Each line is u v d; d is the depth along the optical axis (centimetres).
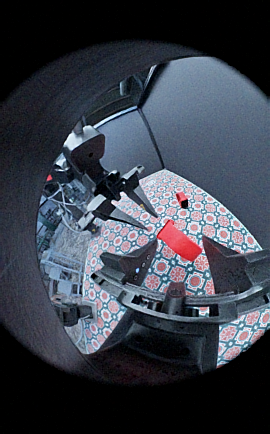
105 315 13.4
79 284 88.3
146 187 57.5
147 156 58.6
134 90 53.8
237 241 12.7
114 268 6.2
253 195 7.9
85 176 12.0
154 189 51.2
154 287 17.4
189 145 23.9
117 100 285.5
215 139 11.6
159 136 39.6
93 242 42.7
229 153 10.2
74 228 263.2
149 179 65.1
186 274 16.3
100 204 9.8
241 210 13.4
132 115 33.6
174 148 35.3
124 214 11.2
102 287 5.0
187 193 36.1
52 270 78.4
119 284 5.3
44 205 442.1
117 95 231.9
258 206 6.9
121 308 14.9
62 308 7.3
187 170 36.9
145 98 17.8
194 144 21.0
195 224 24.7
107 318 12.5
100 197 10.7
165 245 25.4
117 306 15.6
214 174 20.5
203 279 12.9
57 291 89.4
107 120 32.7
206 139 14.5
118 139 45.9
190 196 33.9
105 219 14.1
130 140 47.9
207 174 24.2
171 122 21.9
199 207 28.0
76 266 128.2
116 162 58.5
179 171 45.8
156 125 32.8
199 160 24.2
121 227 41.0
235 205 15.7
